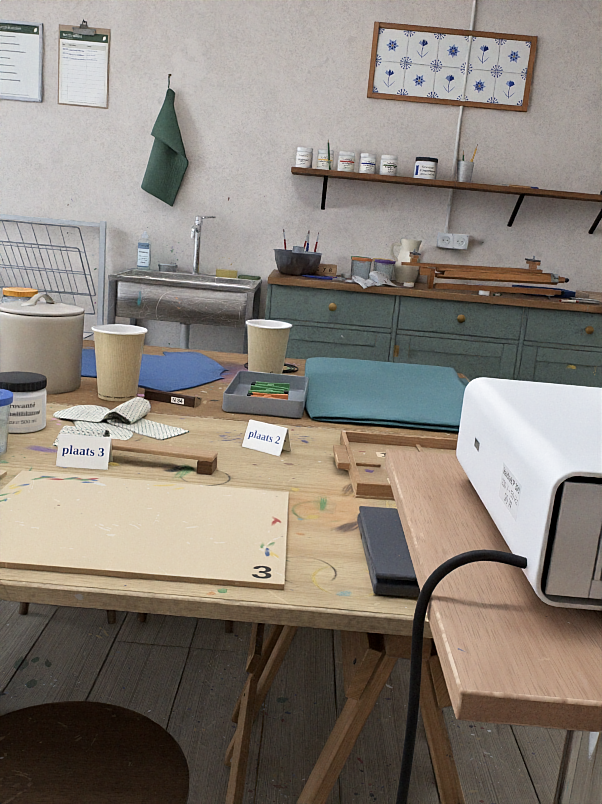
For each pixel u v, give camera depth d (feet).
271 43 11.085
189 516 3.432
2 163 11.508
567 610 1.441
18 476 3.726
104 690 6.149
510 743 5.952
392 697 6.396
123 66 11.183
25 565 2.866
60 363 5.380
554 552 1.354
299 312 10.511
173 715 5.923
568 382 10.691
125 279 10.391
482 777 5.554
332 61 11.127
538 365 10.644
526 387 1.999
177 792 3.097
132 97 11.275
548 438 1.512
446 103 11.170
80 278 11.868
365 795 5.277
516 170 11.422
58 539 3.087
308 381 6.033
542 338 10.541
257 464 4.303
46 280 11.883
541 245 11.657
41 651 6.594
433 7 10.949
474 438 1.927
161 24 11.051
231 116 11.313
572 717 1.167
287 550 3.238
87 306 11.962
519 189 10.833
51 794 3.028
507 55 11.032
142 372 6.279
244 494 3.758
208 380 6.205
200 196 11.572
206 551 3.099
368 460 4.501
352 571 3.099
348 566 3.140
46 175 11.537
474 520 1.847
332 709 6.169
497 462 1.689
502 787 5.472
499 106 11.168
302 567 3.094
